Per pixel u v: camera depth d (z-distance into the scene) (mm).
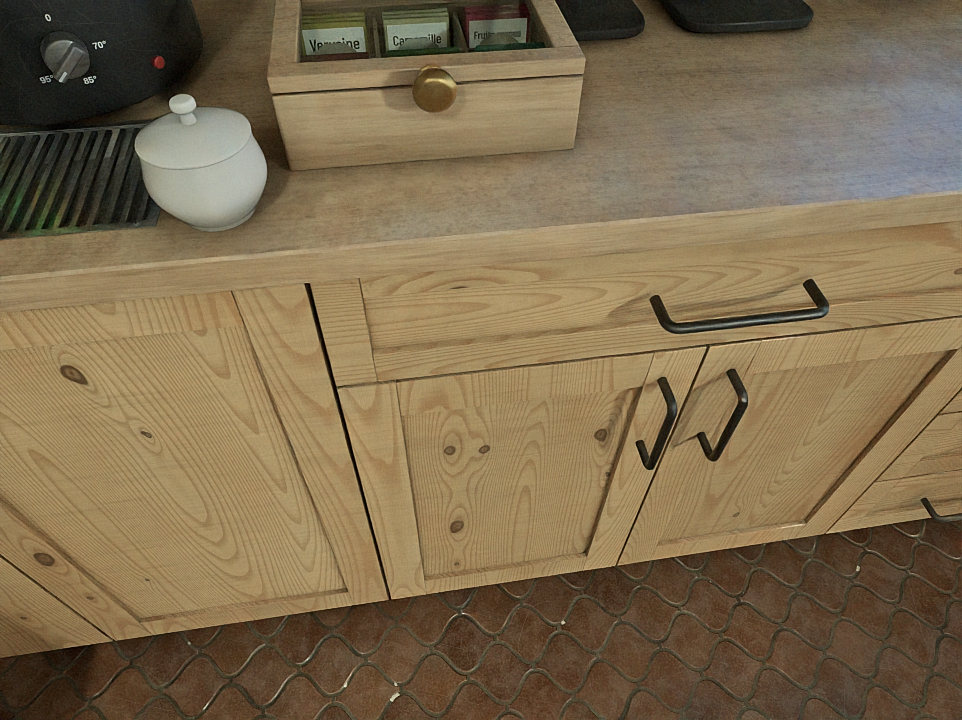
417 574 1060
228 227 510
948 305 725
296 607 1087
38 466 701
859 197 551
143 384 630
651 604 1230
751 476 996
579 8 742
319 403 682
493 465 850
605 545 1091
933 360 823
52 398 625
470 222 522
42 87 554
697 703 1123
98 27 546
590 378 724
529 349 669
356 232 512
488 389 710
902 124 626
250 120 612
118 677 1135
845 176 570
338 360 635
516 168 569
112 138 609
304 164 558
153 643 1171
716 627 1204
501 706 1115
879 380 840
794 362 763
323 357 629
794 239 607
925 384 856
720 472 969
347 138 546
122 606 986
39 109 567
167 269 490
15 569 846
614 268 599
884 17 778
